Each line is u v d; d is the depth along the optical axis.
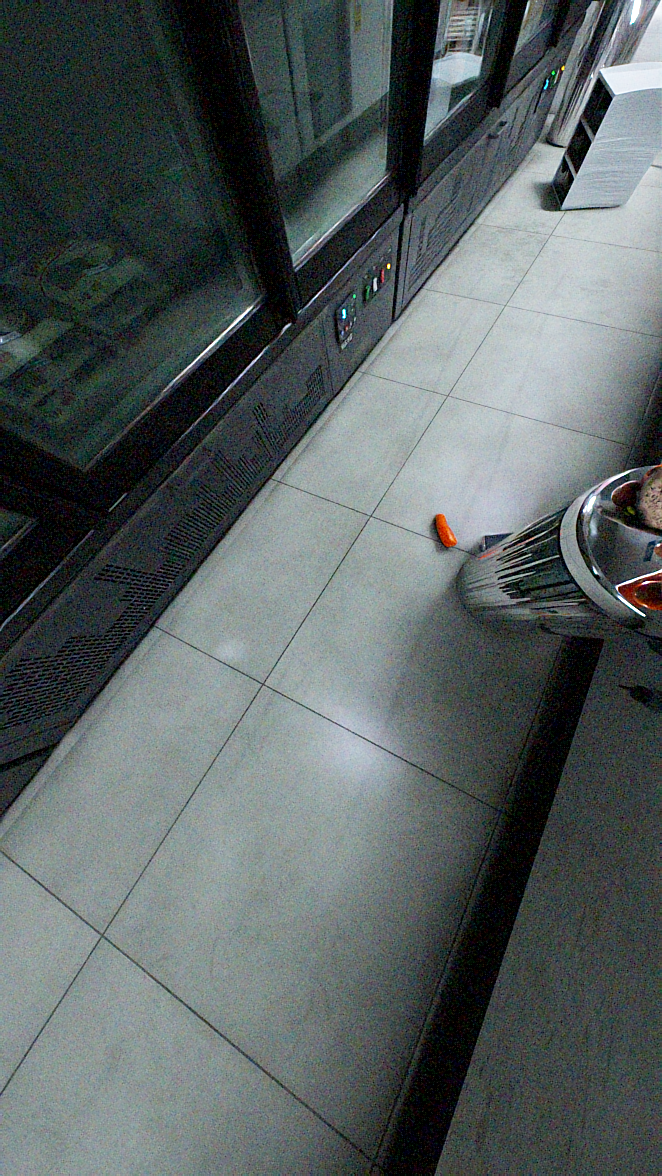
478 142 0.824
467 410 0.823
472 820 0.510
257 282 0.442
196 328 0.502
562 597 0.317
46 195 0.536
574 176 1.057
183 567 0.631
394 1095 0.410
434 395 0.849
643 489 0.259
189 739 0.578
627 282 0.971
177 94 0.283
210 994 0.454
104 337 0.459
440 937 0.462
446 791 0.526
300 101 0.510
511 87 0.812
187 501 0.543
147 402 0.389
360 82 0.507
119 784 0.558
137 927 0.486
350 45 0.478
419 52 0.472
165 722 0.591
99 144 0.560
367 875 0.492
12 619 0.372
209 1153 0.402
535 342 0.900
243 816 0.530
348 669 0.606
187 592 0.684
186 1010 0.450
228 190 0.347
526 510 0.707
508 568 0.411
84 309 0.388
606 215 1.109
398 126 0.531
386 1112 0.405
